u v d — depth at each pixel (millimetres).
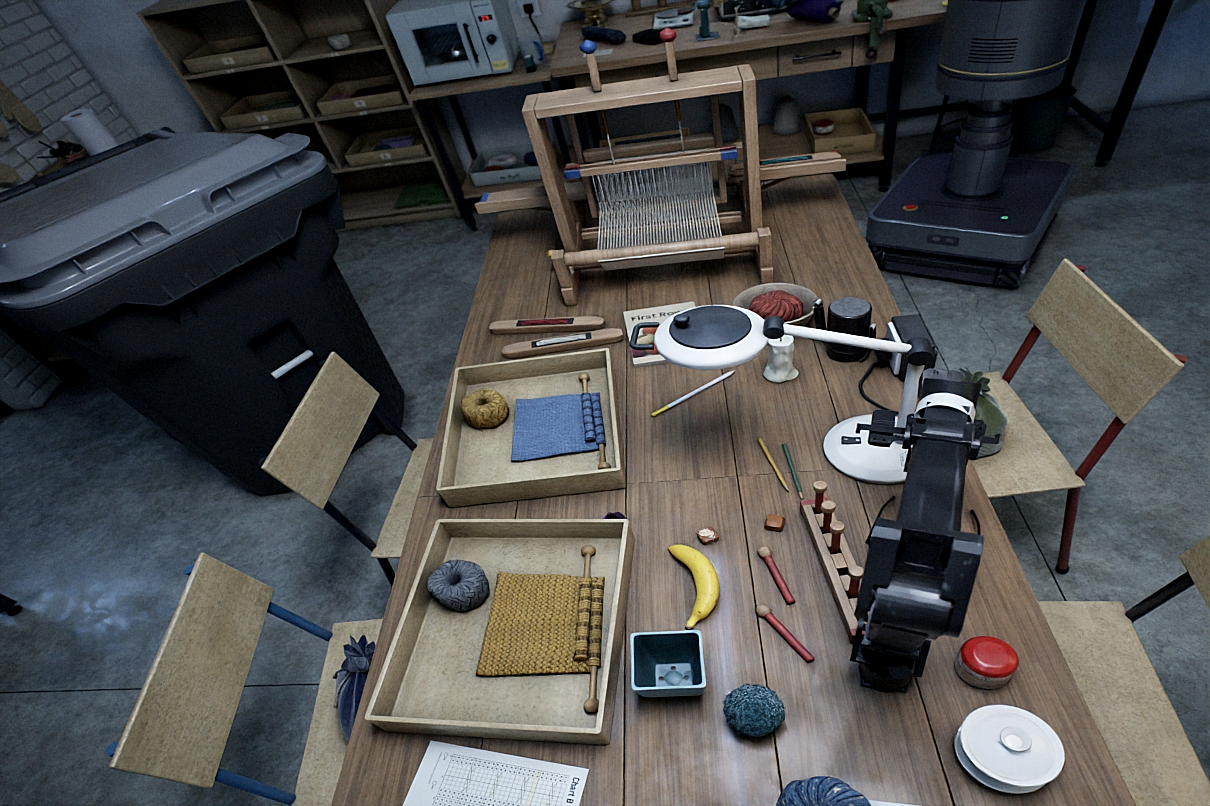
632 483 1276
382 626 1130
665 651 996
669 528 1188
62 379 3063
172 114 3638
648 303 1677
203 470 2539
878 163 3471
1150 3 3131
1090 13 3098
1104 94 3450
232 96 3478
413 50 2945
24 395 2933
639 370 1502
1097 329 1356
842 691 945
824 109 3543
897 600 646
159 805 1668
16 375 2908
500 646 1052
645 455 1319
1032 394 2208
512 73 3026
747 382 1424
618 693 991
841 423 1281
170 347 1777
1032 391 2218
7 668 2026
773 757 897
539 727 909
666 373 1482
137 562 2256
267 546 2224
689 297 1670
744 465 1265
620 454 1267
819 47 2761
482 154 3635
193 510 2394
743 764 896
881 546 643
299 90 3186
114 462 2650
